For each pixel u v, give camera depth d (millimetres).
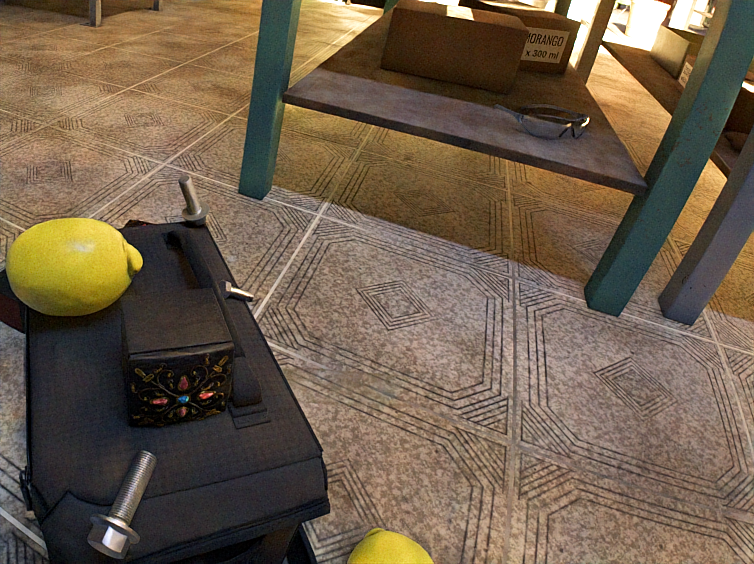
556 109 849
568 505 420
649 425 495
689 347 603
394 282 732
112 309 366
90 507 244
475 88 924
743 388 523
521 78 1019
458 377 573
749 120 813
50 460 264
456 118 770
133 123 1211
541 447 483
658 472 438
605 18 1526
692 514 384
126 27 2127
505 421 515
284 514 260
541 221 903
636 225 612
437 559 385
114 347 339
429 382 567
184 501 251
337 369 583
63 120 1204
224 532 253
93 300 329
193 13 2484
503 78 895
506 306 689
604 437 487
